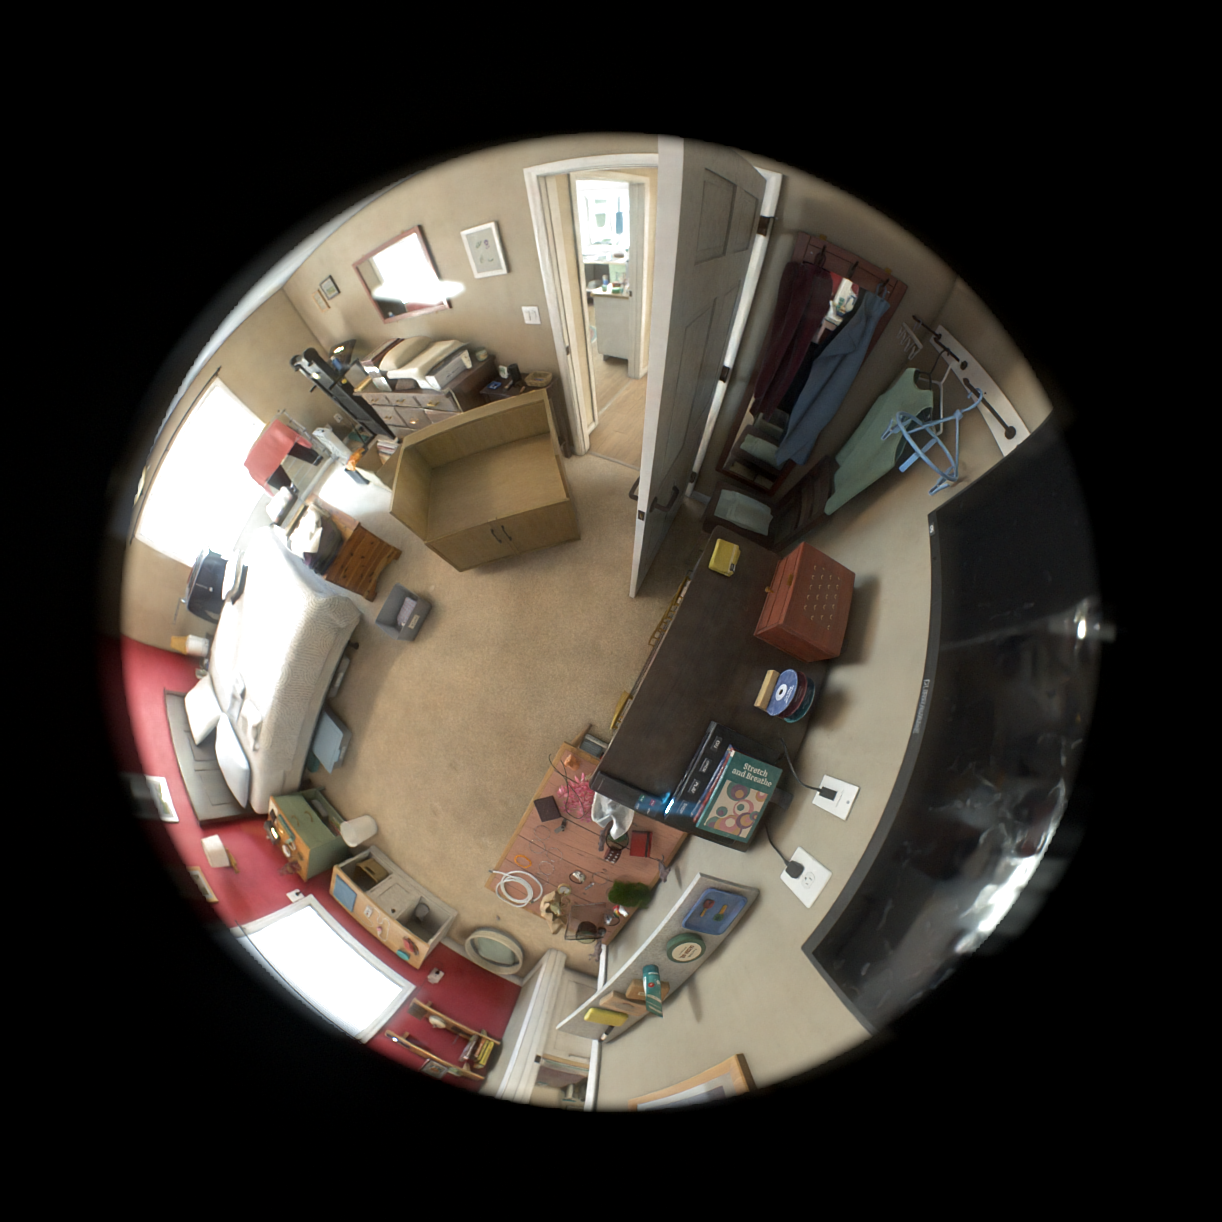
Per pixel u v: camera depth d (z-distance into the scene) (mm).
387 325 1223
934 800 160
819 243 286
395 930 936
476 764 1664
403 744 1695
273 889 596
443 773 1647
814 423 925
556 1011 773
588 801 919
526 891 846
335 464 2494
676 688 670
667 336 359
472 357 1435
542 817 917
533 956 1266
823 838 388
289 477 2041
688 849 848
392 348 1174
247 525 1729
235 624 1296
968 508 219
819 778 503
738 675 671
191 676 1107
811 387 819
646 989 313
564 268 810
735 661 680
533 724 1723
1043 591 88
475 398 1566
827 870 324
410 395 1398
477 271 797
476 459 1587
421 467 1447
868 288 342
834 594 570
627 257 2144
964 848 93
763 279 550
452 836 1533
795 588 577
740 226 265
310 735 1487
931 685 237
